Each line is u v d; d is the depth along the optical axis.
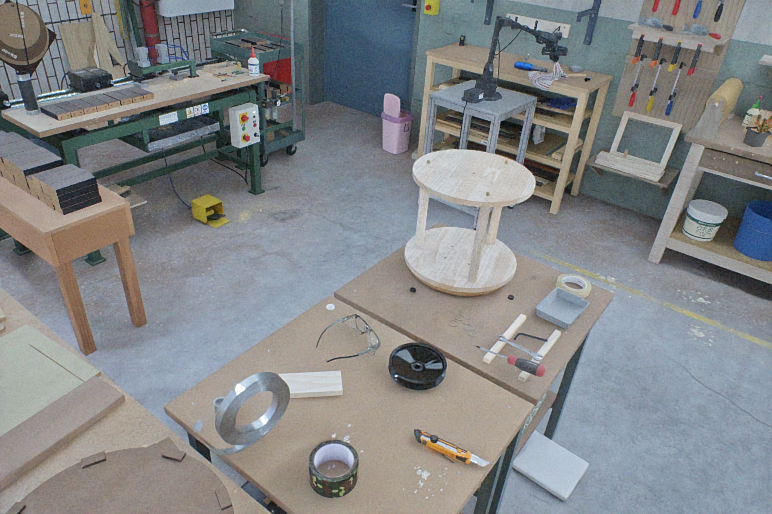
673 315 3.010
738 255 3.168
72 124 2.606
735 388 2.577
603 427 2.336
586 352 2.718
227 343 2.612
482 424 1.383
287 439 1.310
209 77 3.327
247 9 5.454
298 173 4.174
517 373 1.539
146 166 4.109
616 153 3.800
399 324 1.680
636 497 2.070
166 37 5.121
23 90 2.588
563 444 2.250
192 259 3.160
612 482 2.117
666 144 3.685
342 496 1.197
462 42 4.141
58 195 2.165
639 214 3.963
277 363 1.513
